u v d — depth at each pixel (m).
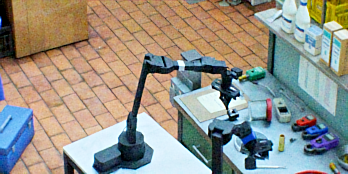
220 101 4.273
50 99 5.994
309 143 3.942
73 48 6.576
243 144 3.755
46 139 5.604
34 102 5.964
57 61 6.417
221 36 6.730
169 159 3.962
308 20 4.055
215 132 3.337
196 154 4.241
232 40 6.677
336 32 3.830
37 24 6.422
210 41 6.663
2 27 6.354
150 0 7.237
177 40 6.676
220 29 6.823
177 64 3.818
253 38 6.702
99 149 4.025
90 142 4.071
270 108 4.079
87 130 5.686
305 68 4.225
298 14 4.072
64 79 6.208
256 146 3.692
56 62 6.405
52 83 6.165
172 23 6.905
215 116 4.167
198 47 6.588
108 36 6.729
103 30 6.809
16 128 5.386
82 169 3.912
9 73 6.278
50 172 5.323
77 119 5.792
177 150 4.018
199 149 4.198
